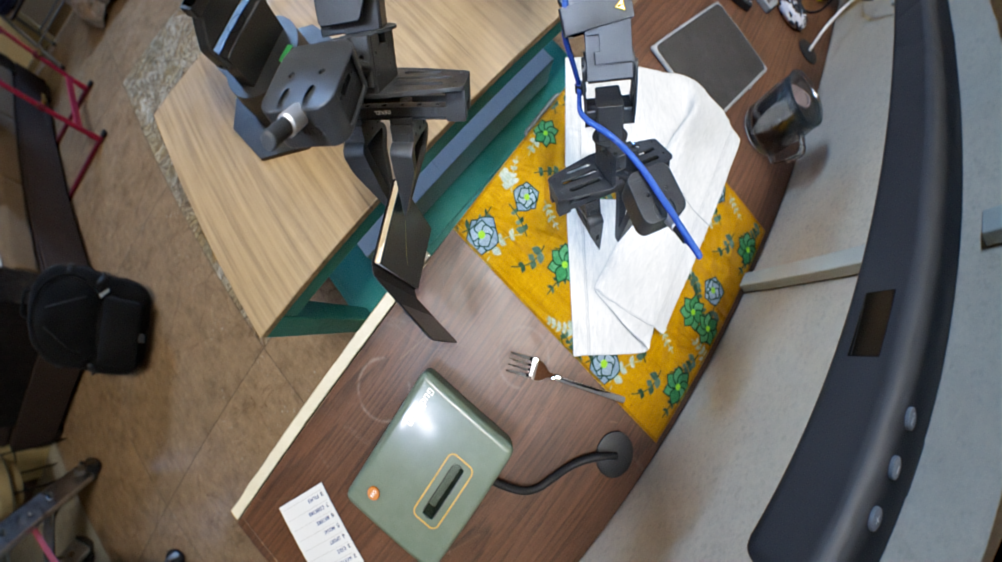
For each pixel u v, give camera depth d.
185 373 0.947
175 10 1.181
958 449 0.092
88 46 1.170
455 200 0.898
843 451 0.128
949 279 0.124
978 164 0.138
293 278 0.423
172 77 1.121
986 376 0.090
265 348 0.972
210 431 0.922
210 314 0.982
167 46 1.148
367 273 0.865
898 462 0.104
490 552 0.402
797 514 0.133
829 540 0.107
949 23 0.173
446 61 0.473
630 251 0.449
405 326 0.446
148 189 1.044
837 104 0.439
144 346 0.920
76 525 0.801
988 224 0.111
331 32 0.203
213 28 0.292
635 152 0.308
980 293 0.113
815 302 0.308
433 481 0.373
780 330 0.344
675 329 0.450
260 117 0.412
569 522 0.410
